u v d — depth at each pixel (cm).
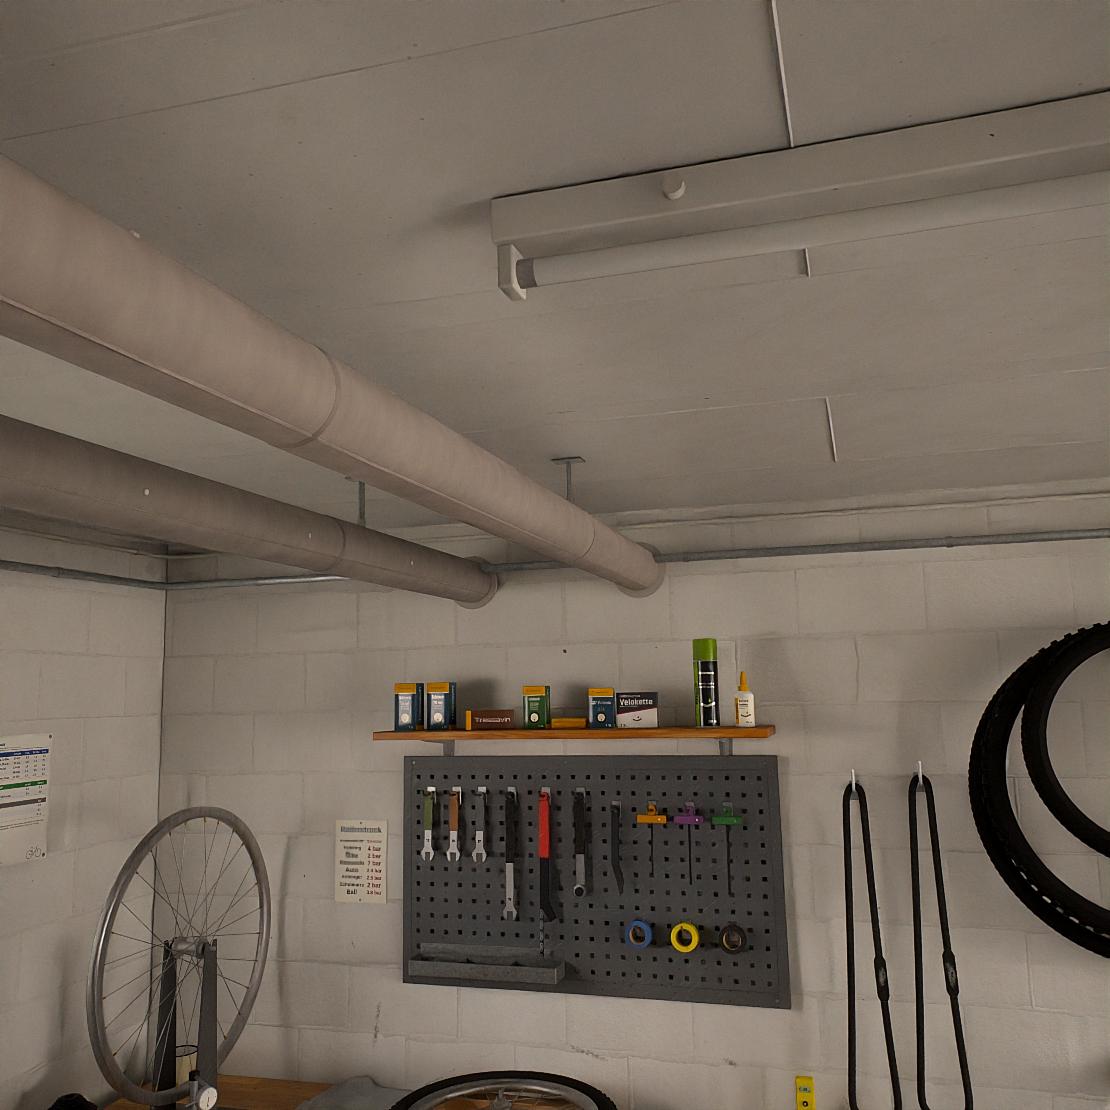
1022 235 105.6
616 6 69.0
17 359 137.7
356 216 98.2
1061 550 232.0
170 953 239.6
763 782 242.1
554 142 85.8
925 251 108.7
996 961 225.6
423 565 228.7
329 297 117.9
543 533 170.1
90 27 70.5
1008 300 123.5
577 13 69.6
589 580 263.0
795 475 221.9
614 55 74.4
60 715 258.6
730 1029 239.4
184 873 285.8
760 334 132.9
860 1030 231.7
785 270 112.9
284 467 204.1
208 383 84.7
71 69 75.1
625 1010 246.8
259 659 287.9
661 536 259.1
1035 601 232.2
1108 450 204.7
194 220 98.6
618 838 247.9
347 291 116.2
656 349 137.8
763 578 250.3
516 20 70.2
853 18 71.0
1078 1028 219.9
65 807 258.4
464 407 163.8
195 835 286.4
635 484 227.9
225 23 70.1
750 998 236.9
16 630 247.0
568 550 187.0
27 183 65.3
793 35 72.6
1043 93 80.7
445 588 244.8
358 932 268.9
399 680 274.7
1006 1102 221.7
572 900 251.6
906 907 232.0
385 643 277.5
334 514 258.0
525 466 207.5
